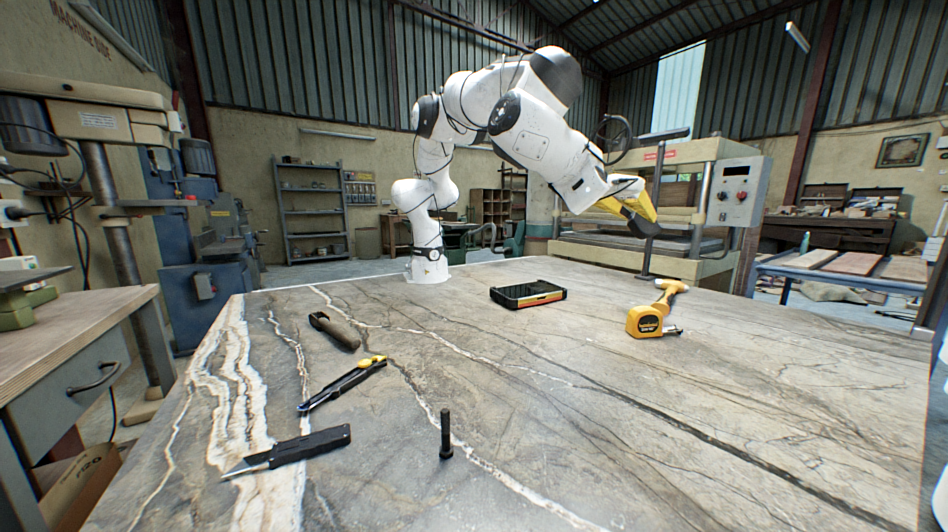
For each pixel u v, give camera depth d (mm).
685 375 528
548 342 651
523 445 374
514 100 400
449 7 6105
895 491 316
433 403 452
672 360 578
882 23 5097
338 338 624
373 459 353
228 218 3135
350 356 589
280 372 533
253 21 4499
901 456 360
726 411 437
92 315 760
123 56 2519
